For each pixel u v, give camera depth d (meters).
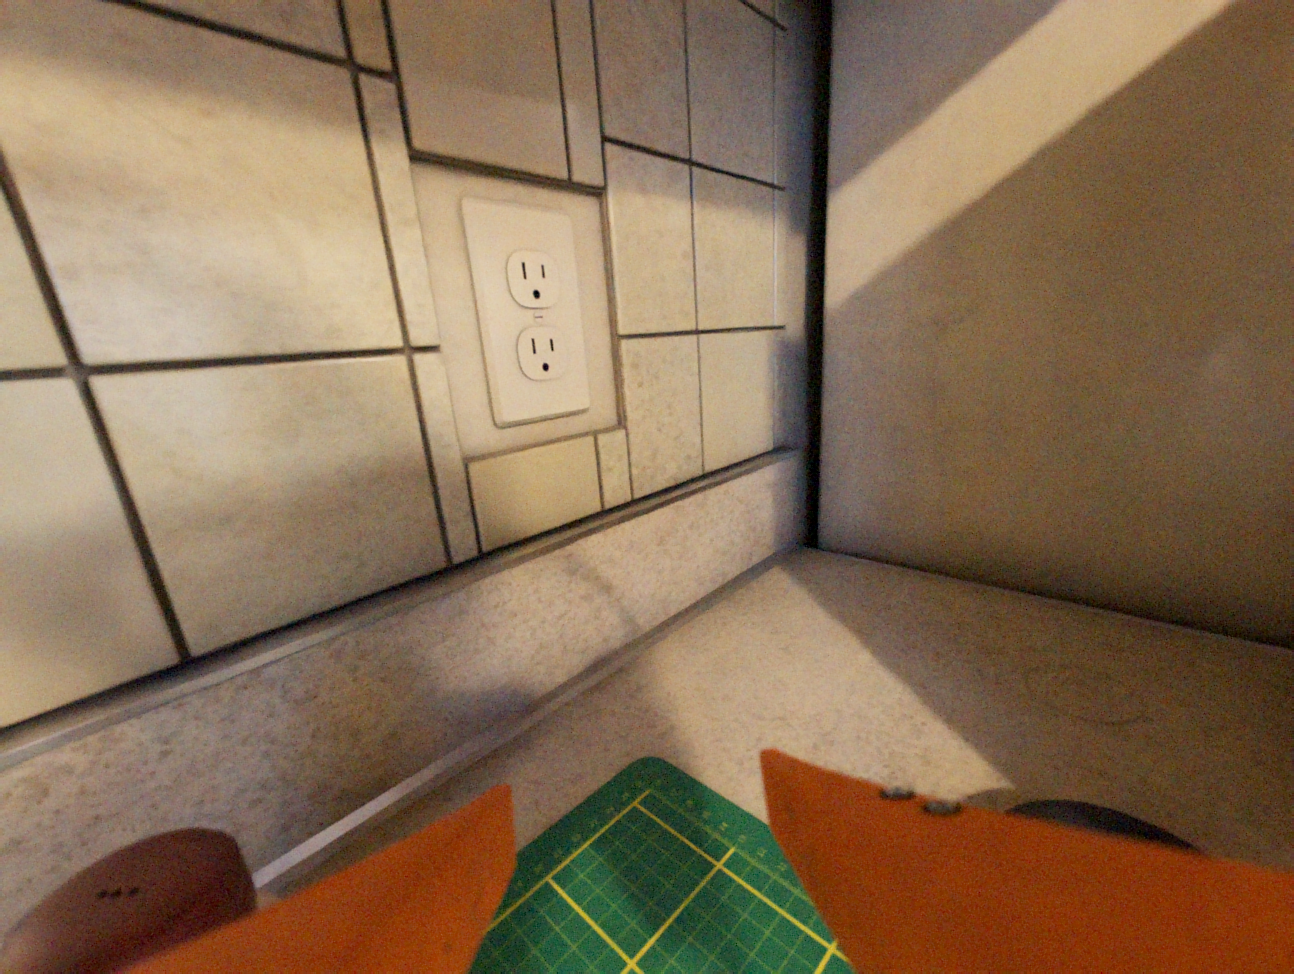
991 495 0.452
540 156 0.292
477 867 0.083
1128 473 0.390
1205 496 0.367
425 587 0.274
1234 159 0.320
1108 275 0.369
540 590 0.324
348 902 0.058
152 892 0.110
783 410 0.525
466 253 0.280
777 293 0.485
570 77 0.298
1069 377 0.397
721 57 0.384
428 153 0.253
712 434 0.445
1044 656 0.358
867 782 0.078
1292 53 0.297
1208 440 0.359
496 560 0.302
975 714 0.310
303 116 0.214
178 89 0.187
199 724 0.210
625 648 0.389
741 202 0.426
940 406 0.459
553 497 0.336
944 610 0.422
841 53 0.436
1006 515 0.448
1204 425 0.358
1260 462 0.346
